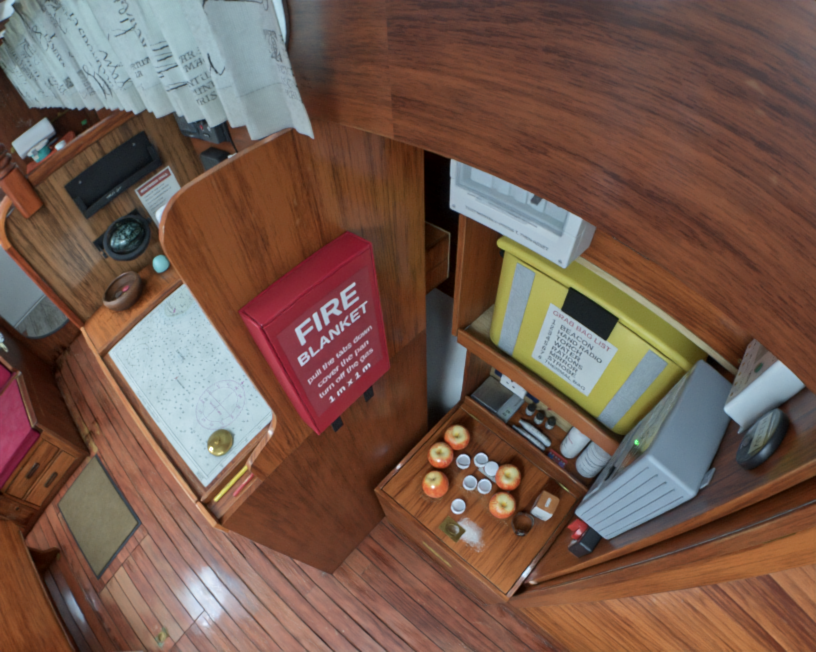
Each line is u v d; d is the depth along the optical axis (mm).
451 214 989
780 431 258
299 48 231
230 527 739
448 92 211
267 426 779
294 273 453
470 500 1205
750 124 113
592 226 435
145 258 964
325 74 248
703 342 464
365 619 1515
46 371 1867
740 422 343
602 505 538
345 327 556
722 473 347
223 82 244
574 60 145
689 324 461
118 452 1763
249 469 681
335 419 715
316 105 288
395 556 1602
